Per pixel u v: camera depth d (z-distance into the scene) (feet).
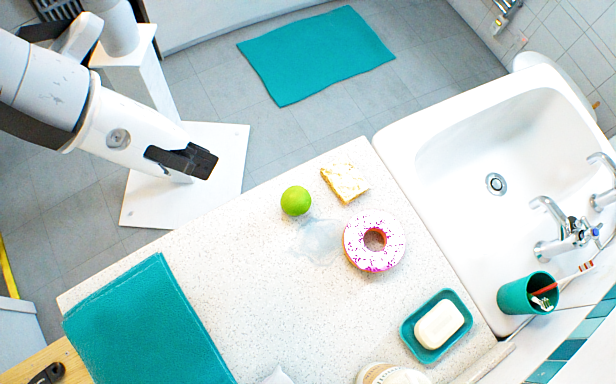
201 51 5.303
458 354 1.993
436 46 6.403
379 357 1.895
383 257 1.937
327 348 1.851
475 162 2.961
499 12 6.046
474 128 2.825
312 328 1.864
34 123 0.654
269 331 1.811
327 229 2.031
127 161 0.902
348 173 2.100
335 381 1.810
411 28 6.407
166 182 4.573
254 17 5.438
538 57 4.822
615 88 4.944
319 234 2.015
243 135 5.008
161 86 2.991
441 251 2.164
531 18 5.568
